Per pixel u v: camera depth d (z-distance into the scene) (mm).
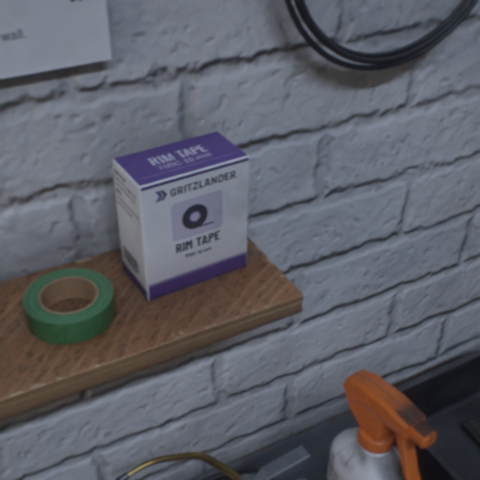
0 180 508
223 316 520
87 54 476
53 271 561
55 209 542
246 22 534
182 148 517
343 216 698
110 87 510
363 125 646
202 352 707
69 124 510
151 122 541
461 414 883
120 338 501
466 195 774
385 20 595
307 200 663
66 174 530
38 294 509
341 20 574
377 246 748
